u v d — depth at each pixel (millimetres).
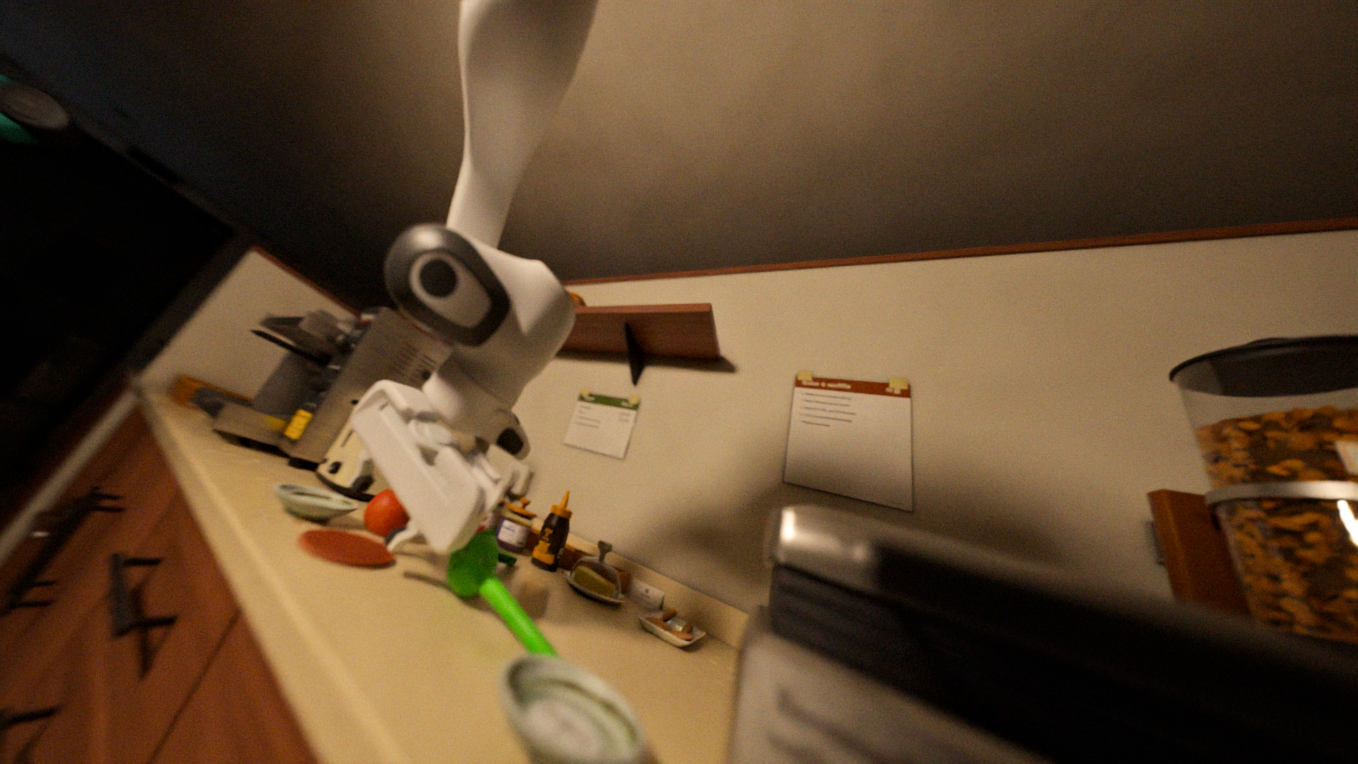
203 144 2034
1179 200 815
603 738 197
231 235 2783
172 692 282
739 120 981
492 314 292
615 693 223
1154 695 150
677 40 872
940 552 195
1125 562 457
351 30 1135
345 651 200
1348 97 621
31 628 520
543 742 156
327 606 239
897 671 187
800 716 168
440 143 1422
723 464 753
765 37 812
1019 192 906
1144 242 593
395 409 354
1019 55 707
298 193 2153
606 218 1470
